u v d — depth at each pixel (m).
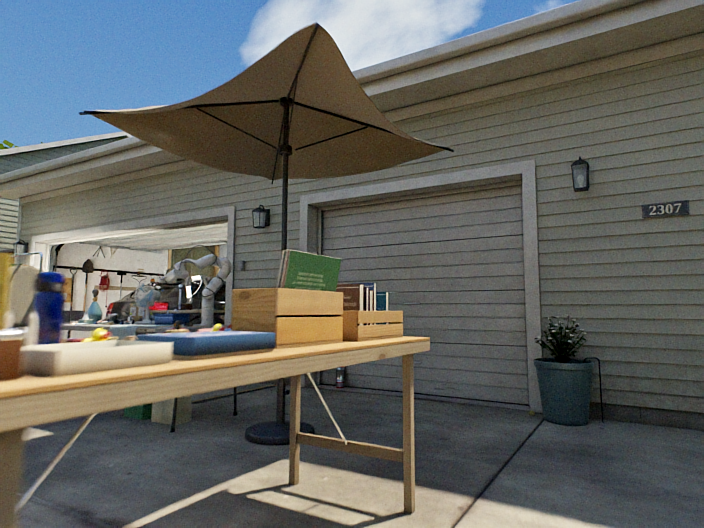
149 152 6.457
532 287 4.149
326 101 3.207
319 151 4.002
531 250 4.181
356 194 5.181
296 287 1.571
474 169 4.516
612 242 3.897
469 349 4.646
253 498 2.166
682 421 3.573
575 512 2.043
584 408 3.591
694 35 3.732
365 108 2.924
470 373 4.620
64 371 0.858
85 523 1.929
